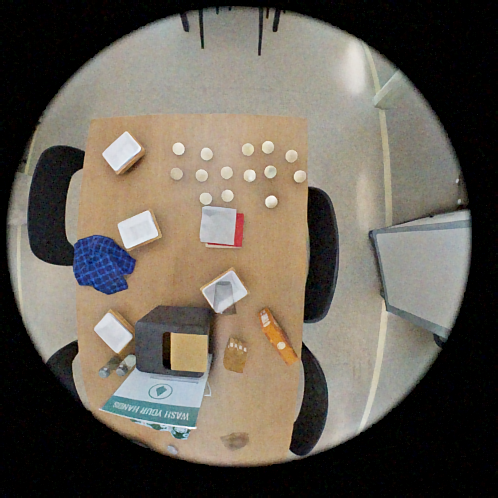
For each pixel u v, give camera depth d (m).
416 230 0.902
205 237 0.650
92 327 0.652
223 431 0.638
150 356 0.501
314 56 1.436
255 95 1.426
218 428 0.639
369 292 1.377
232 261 0.657
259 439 0.636
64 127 1.430
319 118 1.418
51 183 0.690
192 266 0.657
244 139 0.669
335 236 0.600
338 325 1.372
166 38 1.450
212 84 1.431
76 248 0.657
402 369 1.355
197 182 0.666
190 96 1.429
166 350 0.544
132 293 0.655
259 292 0.653
